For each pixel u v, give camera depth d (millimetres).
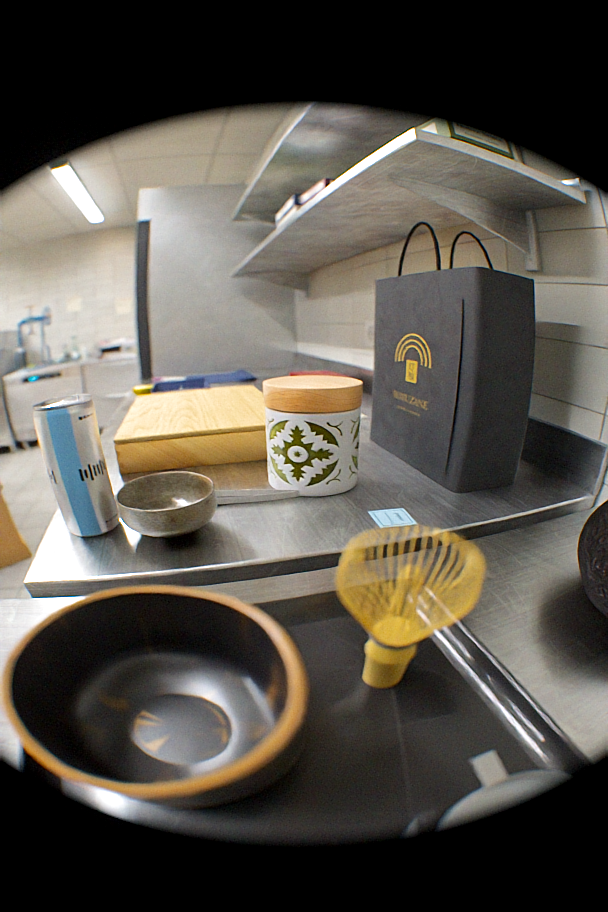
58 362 3492
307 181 784
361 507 415
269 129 1215
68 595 291
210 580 320
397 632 174
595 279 336
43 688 124
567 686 168
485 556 319
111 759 114
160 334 1430
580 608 237
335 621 245
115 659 175
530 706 147
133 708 156
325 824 96
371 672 184
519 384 394
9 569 1489
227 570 319
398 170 297
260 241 1333
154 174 1734
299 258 966
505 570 297
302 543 350
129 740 133
